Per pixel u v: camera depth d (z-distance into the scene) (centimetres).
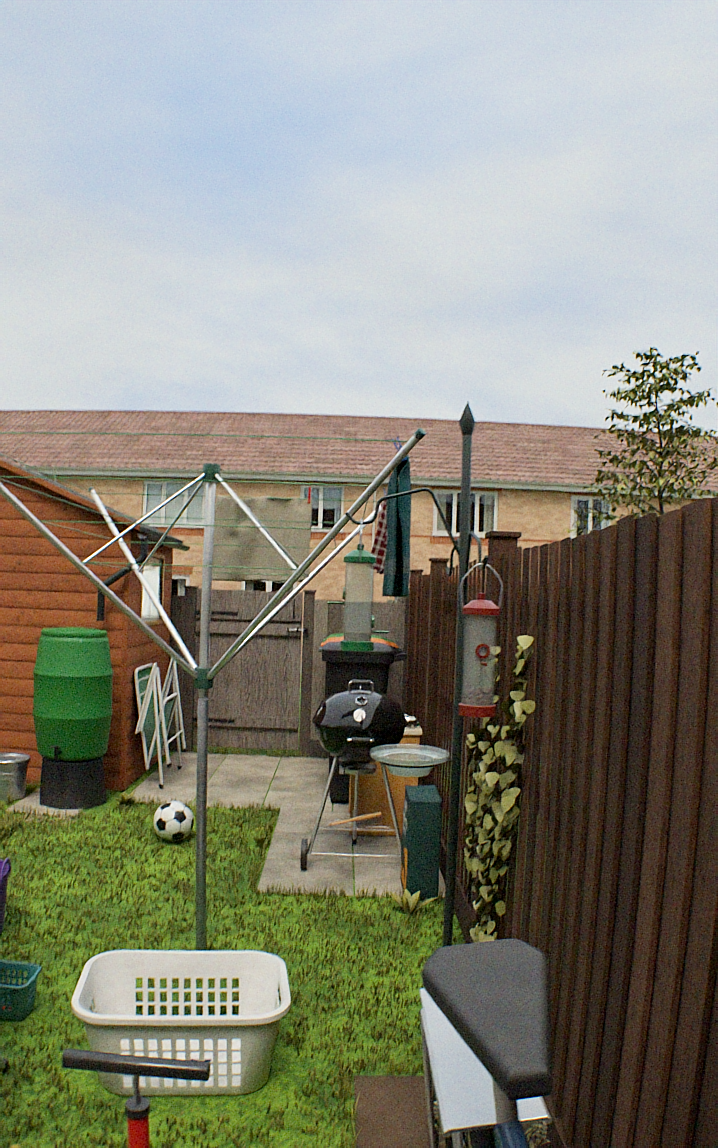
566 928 164.3
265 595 627.3
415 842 325.2
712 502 106.9
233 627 623.8
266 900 317.8
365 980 251.0
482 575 288.1
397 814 416.9
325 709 365.4
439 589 419.7
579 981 150.5
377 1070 197.0
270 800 483.9
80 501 481.9
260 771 564.5
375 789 416.9
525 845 206.6
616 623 145.5
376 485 205.3
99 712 444.7
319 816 364.4
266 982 211.1
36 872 328.6
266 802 478.7
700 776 106.1
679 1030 103.9
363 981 250.3
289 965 260.1
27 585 487.8
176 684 552.8
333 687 477.2
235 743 624.8
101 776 453.2
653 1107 107.1
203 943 256.9
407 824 328.6
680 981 105.5
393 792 417.0
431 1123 102.8
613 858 136.0
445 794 367.3
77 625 487.9
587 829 156.2
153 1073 103.1
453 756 163.4
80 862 349.9
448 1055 92.5
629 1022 122.7
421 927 297.2
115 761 486.8
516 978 75.3
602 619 152.7
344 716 357.1
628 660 136.7
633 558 137.0
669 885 113.0
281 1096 183.1
